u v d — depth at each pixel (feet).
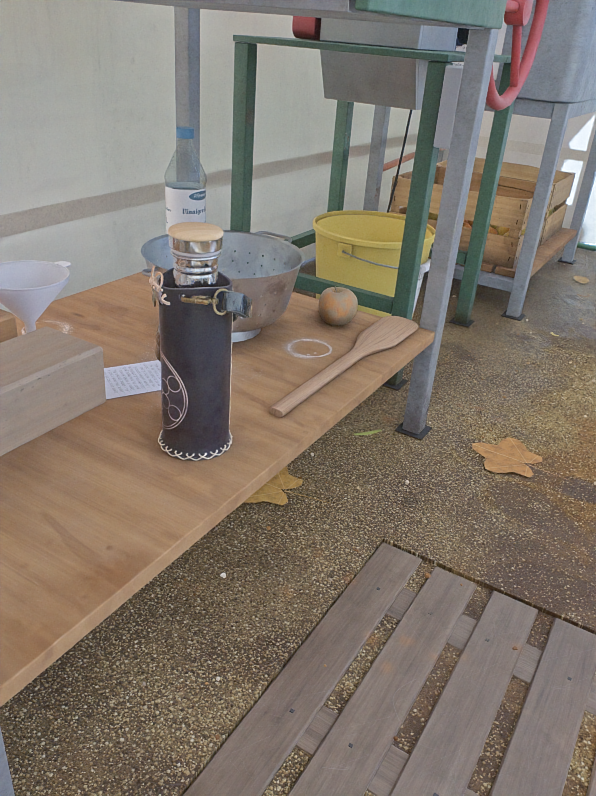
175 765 2.291
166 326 2.397
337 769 2.321
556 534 3.529
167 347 2.433
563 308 6.614
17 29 3.760
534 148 8.829
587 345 5.827
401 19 2.506
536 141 8.792
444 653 2.821
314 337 3.740
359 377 3.347
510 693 2.671
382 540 3.403
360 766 2.337
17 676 1.727
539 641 2.915
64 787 2.200
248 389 3.154
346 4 2.130
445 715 2.537
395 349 3.677
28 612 1.901
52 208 4.321
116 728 2.394
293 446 2.754
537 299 6.794
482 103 3.414
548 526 3.583
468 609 3.049
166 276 2.456
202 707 2.492
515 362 5.406
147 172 4.953
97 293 4.087
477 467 4.031
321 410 3.029
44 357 2.275
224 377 2.525
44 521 2.242
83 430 2.744
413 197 4.267
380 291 5.168
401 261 4.472
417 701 2.608
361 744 2.409
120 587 2.009
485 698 2.616
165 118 4.942
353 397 3.160
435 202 6.444
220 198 5.792
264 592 3.019
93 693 2.510
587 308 6.665
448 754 2.400
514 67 4.443
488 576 3.214
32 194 4.166
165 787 2.224
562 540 3.489
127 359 3.336
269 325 3.844
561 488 3.902
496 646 2.846
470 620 2.986
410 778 2.312
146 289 4.206
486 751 2.445
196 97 4.293
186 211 4.201
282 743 2.391
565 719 2.559
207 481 2.502
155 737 2.375
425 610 2.995
